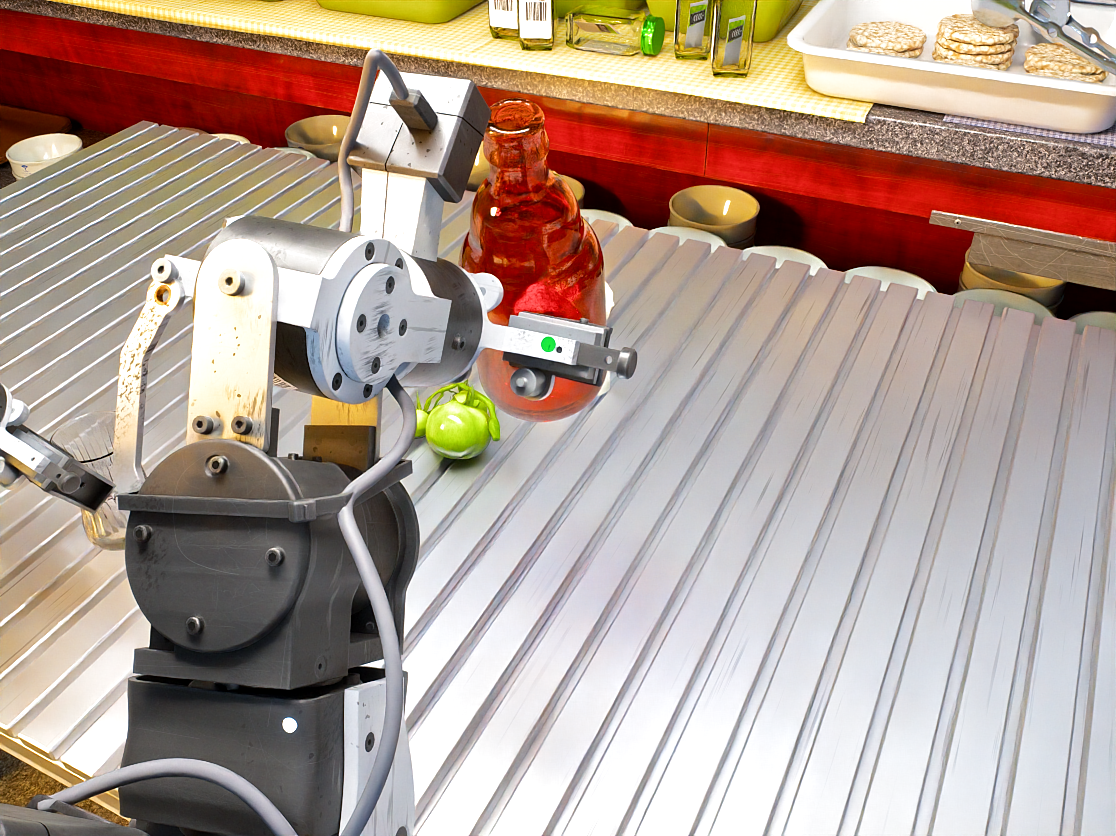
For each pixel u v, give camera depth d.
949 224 1.116
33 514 0.784
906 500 0.772
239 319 0.302
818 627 0.677
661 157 1.230
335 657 0.308
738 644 0.667
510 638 0.674
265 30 1.333
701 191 1.502
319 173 1.258
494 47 1.247
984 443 0.824
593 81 1.178
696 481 0.794
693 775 0.592
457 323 0.391
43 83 2.102
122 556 0.741
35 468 0.604
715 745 0.607
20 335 0.988
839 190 1.154
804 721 0.620
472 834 0.567
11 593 0.714
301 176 1.252
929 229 1.441
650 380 0.902
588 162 1.628
